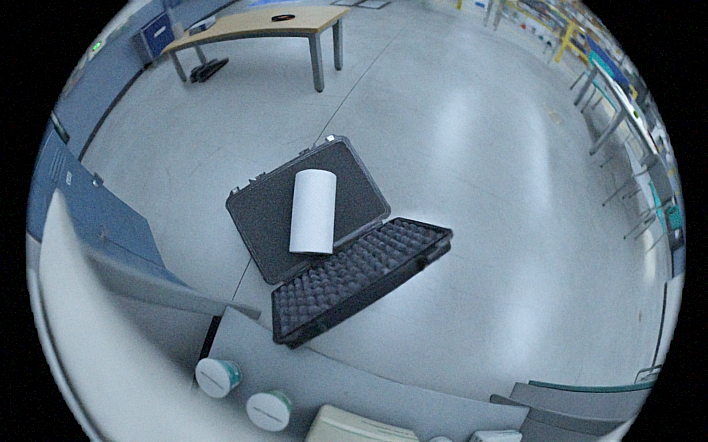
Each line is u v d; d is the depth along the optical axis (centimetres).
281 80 125.3
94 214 44.2
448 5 189.0
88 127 112.0
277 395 48.0
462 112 118.9
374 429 45.5
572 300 89.8
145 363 6.9
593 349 80.4
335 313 53.1
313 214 73.5
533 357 83.1
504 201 103.6
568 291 91.2
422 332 88.0
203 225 99.0
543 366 81.4
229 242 96.9
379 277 56.0
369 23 151.5
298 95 120.5
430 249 56.9
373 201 88.7
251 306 85.2
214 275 92.9
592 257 96.1
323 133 112.1
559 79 152.6
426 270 94.6
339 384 55.8
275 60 133.0
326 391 55.2
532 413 48.5
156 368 7.3
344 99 119.5
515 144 114.3
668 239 103.9
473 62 137.8
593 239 99.3
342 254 80.3
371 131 112.6
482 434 46.4
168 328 55.5
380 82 124.0
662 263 92.7
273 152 109.1
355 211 87.5
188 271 93.1
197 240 97.0
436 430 51.4
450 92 123.7
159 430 5.0
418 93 122.0
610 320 84.2
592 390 33.6
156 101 130.2
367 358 85.4
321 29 79.5
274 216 83.2
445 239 57.0
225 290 91.4
